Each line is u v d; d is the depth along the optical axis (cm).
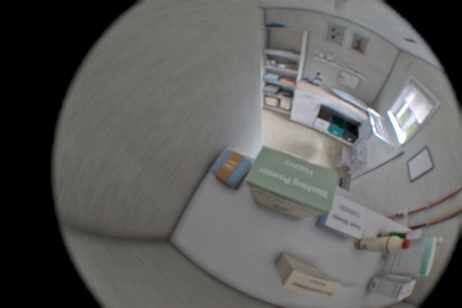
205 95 31.9
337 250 35.4
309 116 223.0
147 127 19.6
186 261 32.3
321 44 120.4
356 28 57.2
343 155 191.3
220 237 39.8
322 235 38.8
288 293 29.3
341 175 201.0
